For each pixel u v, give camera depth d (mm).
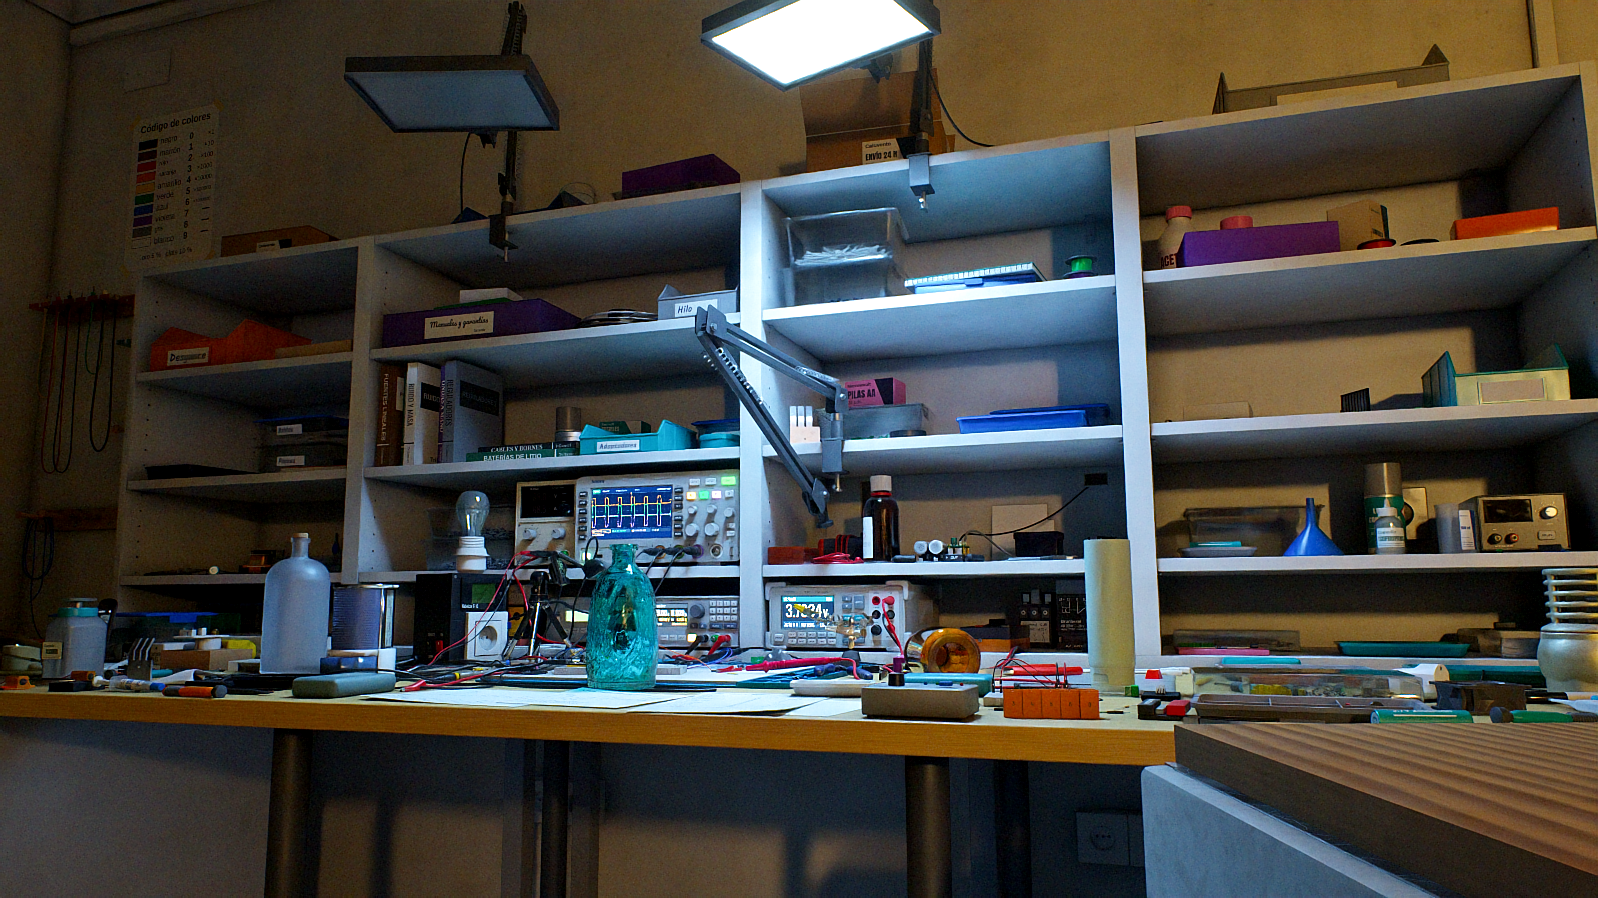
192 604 2309
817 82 2187
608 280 2264
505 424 2305
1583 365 1440
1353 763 435
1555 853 281
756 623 1684
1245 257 1543
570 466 1839
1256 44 1907
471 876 2221
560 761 1664
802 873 1990
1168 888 523
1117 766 1832
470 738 2264
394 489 2059
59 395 2708
